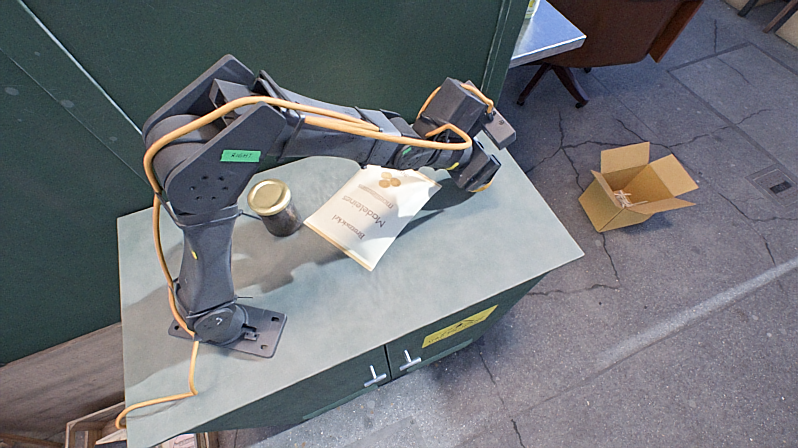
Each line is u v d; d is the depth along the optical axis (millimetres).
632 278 1621
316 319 604
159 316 607
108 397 1279
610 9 1522
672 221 1767
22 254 693
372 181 683
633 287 1600
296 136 317
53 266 753
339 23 565
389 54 652
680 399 1378
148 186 679
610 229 1741
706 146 2004
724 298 1574
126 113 548
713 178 1895
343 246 646
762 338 1490
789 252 1683
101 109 522
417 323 601
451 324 823
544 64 2104
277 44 553
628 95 2207
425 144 311
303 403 928
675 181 1585
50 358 1014
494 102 884
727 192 1851
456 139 547
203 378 559
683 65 2344
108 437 1240
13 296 779
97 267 810
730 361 1446
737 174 1907
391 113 466
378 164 443
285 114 306
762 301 1567
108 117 536
